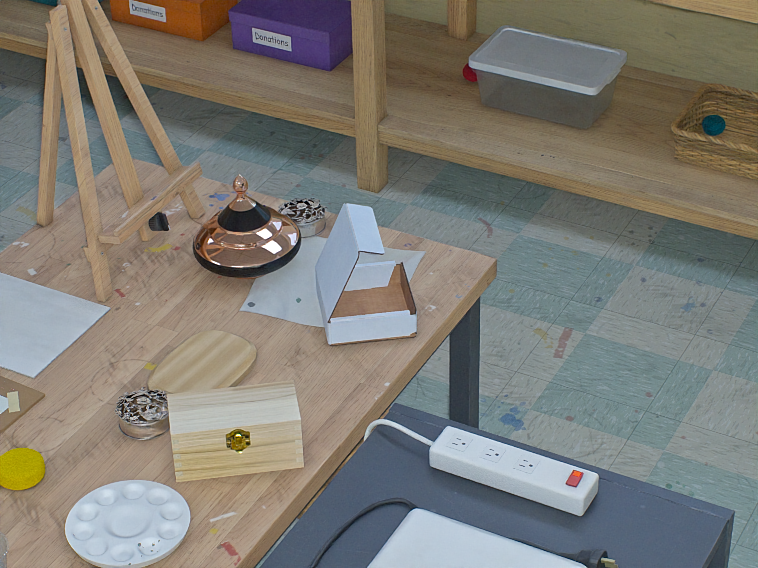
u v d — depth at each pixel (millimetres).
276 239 2819
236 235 2804
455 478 2127
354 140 4677
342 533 2052
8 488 2438
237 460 2442
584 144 4241
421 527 1912
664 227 4295
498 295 4075
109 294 2813
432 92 4472
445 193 4447
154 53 4686
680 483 3524
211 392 2472
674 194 4045
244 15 4612
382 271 2800
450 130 4311
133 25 4827
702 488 3510
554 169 4151
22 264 2906
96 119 4804
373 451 2172
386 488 2115
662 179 4101
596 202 4396
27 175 4569
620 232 4282
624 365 3846
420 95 4460
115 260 2909
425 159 4587
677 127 4161
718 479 3531
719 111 4359
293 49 4597
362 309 2769
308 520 2071
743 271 4132
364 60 4247
